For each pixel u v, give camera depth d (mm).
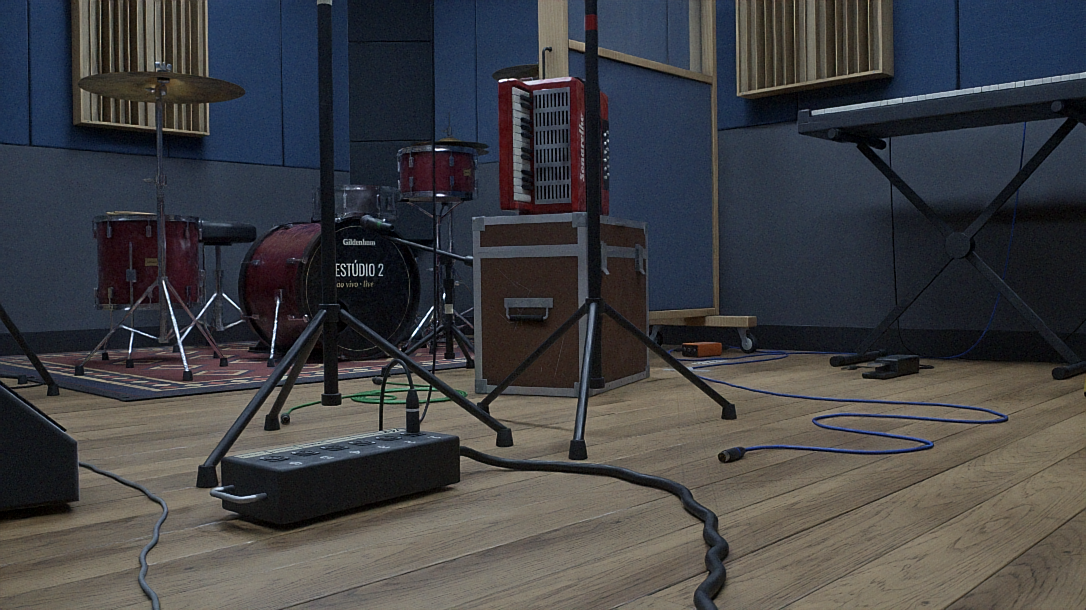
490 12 4828
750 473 1390
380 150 5168
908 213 3341
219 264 4153
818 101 3571
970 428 1761
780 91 3621
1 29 3903
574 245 2303
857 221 3477
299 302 3248
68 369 3204
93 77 2805
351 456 1172
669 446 1626
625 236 2567
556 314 2329
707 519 1077
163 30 4315
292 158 4919
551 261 2331
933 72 3261
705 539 1020
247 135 4732
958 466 1412
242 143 4713
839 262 3532
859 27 3354
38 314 4025
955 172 3220
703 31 3689
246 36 4720
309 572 941
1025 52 3047
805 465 1441
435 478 1280
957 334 3226
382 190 4013
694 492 1273
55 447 1183
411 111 5164
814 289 3607
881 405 2092
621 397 2309
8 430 1152
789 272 3680
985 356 3163
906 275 3353
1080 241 2951
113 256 3305
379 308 3502
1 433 1147
